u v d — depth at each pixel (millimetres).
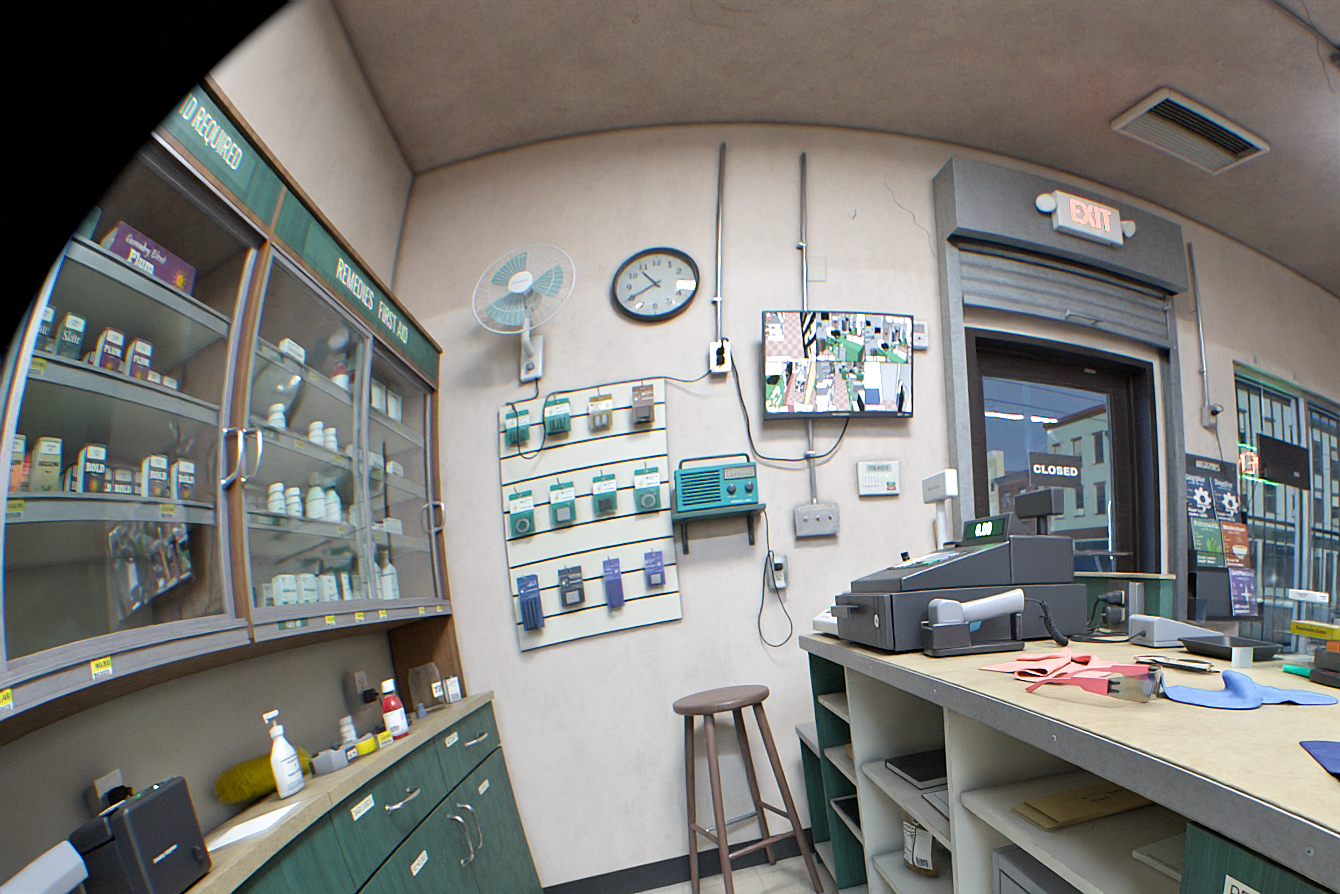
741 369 1748
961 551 1161
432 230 952
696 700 1900
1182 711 610
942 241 1743
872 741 1446
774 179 1431
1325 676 750
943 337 1962
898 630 1074
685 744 1993
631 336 1532
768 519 2010
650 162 1206
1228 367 2502
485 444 1462
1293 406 2903
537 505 1633
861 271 1740
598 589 1830
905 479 2153
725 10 594
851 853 1982
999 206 1631
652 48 680
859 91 1164
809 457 1952
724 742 2239
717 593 2034
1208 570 2725
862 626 1191
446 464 1420
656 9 499
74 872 169
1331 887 343
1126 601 1253
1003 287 1899
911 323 1795
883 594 1086
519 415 1445
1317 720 574
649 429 1693
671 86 912
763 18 675
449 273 1089
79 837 205
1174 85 1041
